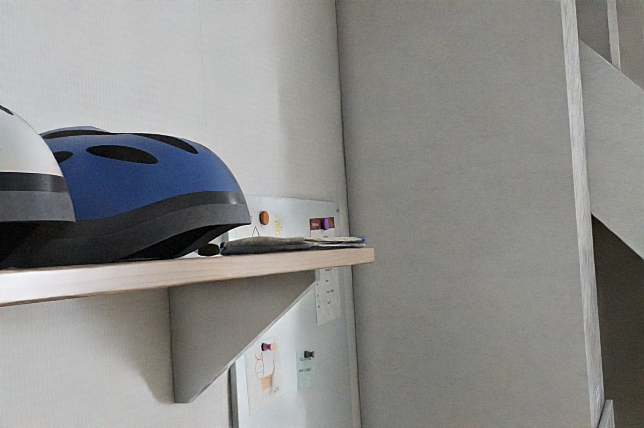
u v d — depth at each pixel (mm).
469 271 1954
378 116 2031
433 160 1986
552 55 1904
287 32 1781
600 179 2392
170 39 1330
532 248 1910
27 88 1010
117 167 820
